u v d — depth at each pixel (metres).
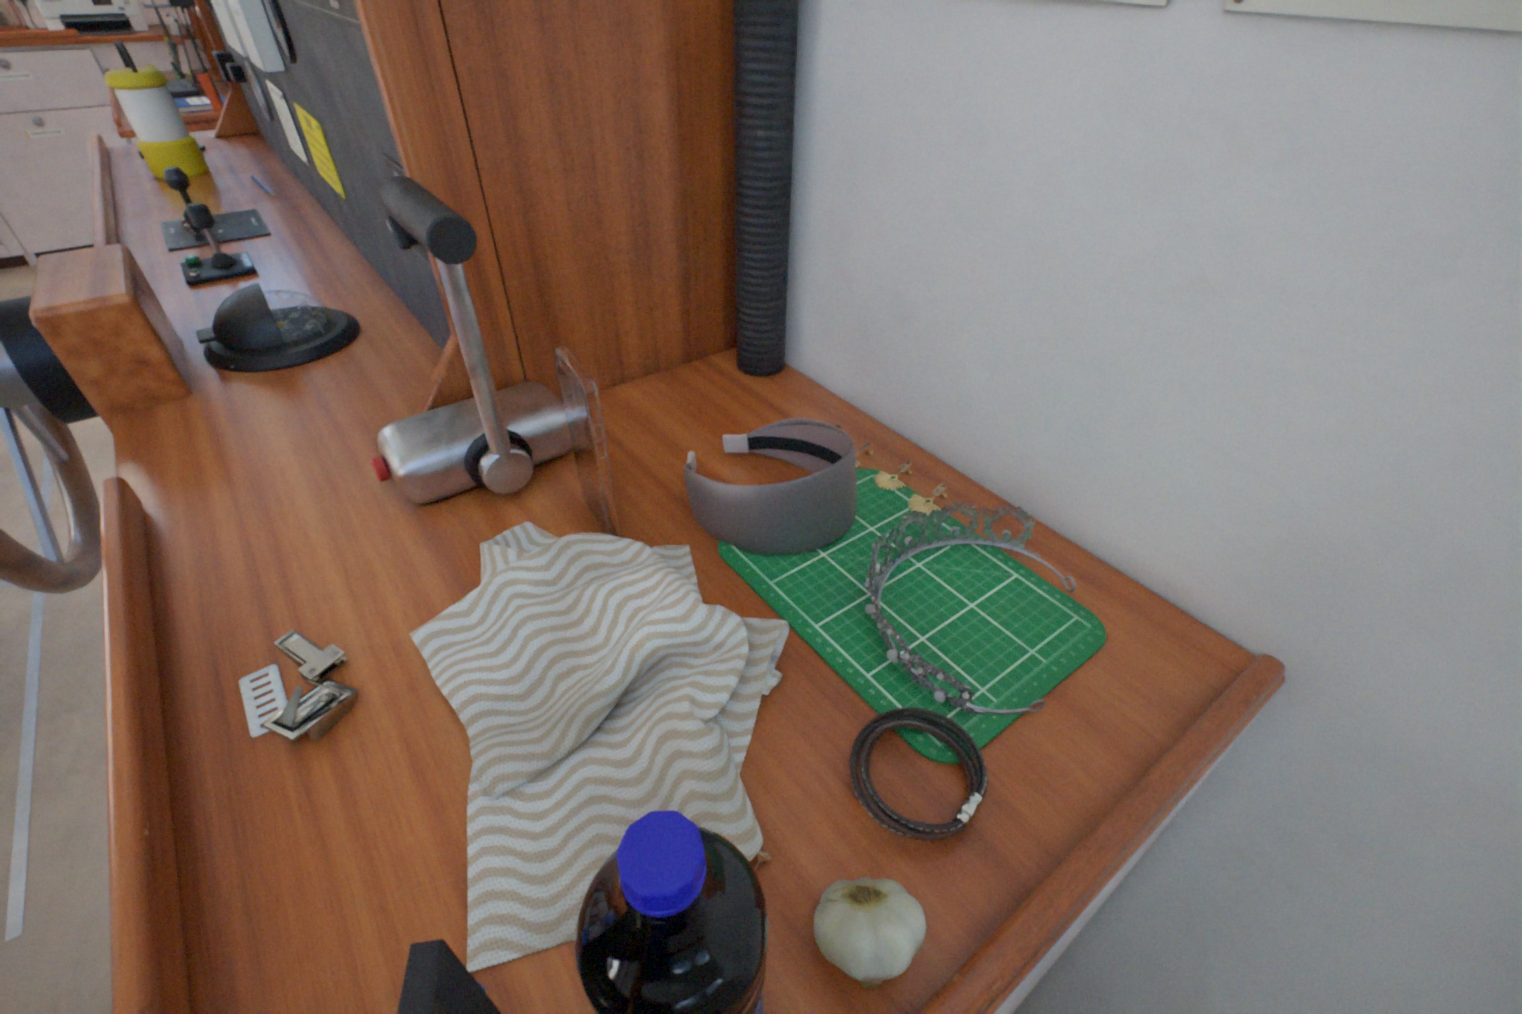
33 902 1.159
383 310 0.841
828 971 0.308
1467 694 0.370
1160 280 0.416
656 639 0.392
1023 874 0.342
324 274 0.927
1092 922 0.700
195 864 0.338
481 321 0.589
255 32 0.868
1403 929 0.446
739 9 0.536
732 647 0.407
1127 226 0.420
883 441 0.639
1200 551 0.460
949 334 0.563
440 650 0.429
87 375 0.623
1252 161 0.358
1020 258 0.486
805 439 0.586
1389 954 0.460
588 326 0.654
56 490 2.007
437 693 0.417
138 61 3.194
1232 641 0.461
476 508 0.553
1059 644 0.452
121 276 0.642
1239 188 0.367
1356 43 0.311
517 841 0.348
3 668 1.523
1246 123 0.354
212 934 0.315
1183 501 0.457
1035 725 0.408
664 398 0.692
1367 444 0.364
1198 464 0.440
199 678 0.423
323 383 0.702
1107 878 0.343
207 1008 0.293
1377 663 0.400
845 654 0.442
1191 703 0.422
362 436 0.629
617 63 0.549
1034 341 0.502
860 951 0.281
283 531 0.528
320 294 0.875
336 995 0.298
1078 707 0.418
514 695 0.406
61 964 1.091
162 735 0.384
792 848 0.350
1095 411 0.484
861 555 0.514
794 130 0.617
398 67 0.466
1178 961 0.622
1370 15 0.302
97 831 1.252
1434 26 0.291
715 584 0.493
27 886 1.178
